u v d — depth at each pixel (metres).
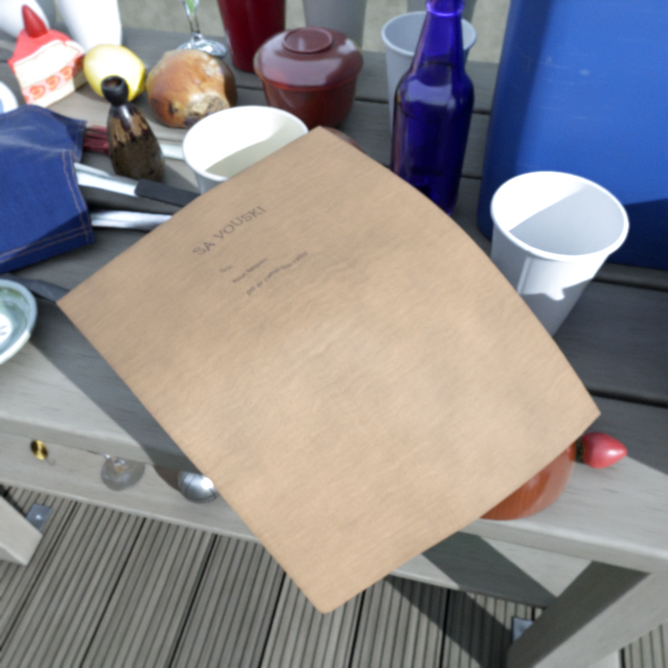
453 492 0.353
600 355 0.472
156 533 1.143
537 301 0.431
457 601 1.057
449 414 0.346
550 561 0.862
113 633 1.036
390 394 0.331
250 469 0.316
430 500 0.352
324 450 0.327
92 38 0.767
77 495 0.939
